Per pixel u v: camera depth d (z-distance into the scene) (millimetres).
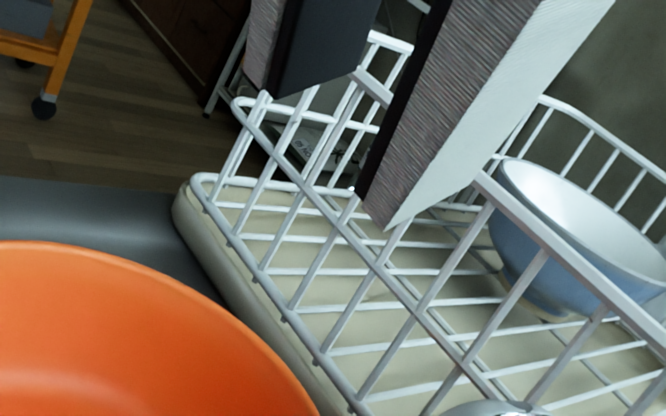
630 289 359
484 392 219
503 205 219
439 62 53
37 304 202
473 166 68
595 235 450
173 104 2658
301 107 289
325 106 2678
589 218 453
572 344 201
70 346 211
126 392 217
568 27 51
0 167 1762
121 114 2366
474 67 50
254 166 2543
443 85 53
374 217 66
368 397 261
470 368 224
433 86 54
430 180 62
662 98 1926
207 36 2742
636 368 467
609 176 2020
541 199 454
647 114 1954
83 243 297
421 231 486
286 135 294
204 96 2769
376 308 323
